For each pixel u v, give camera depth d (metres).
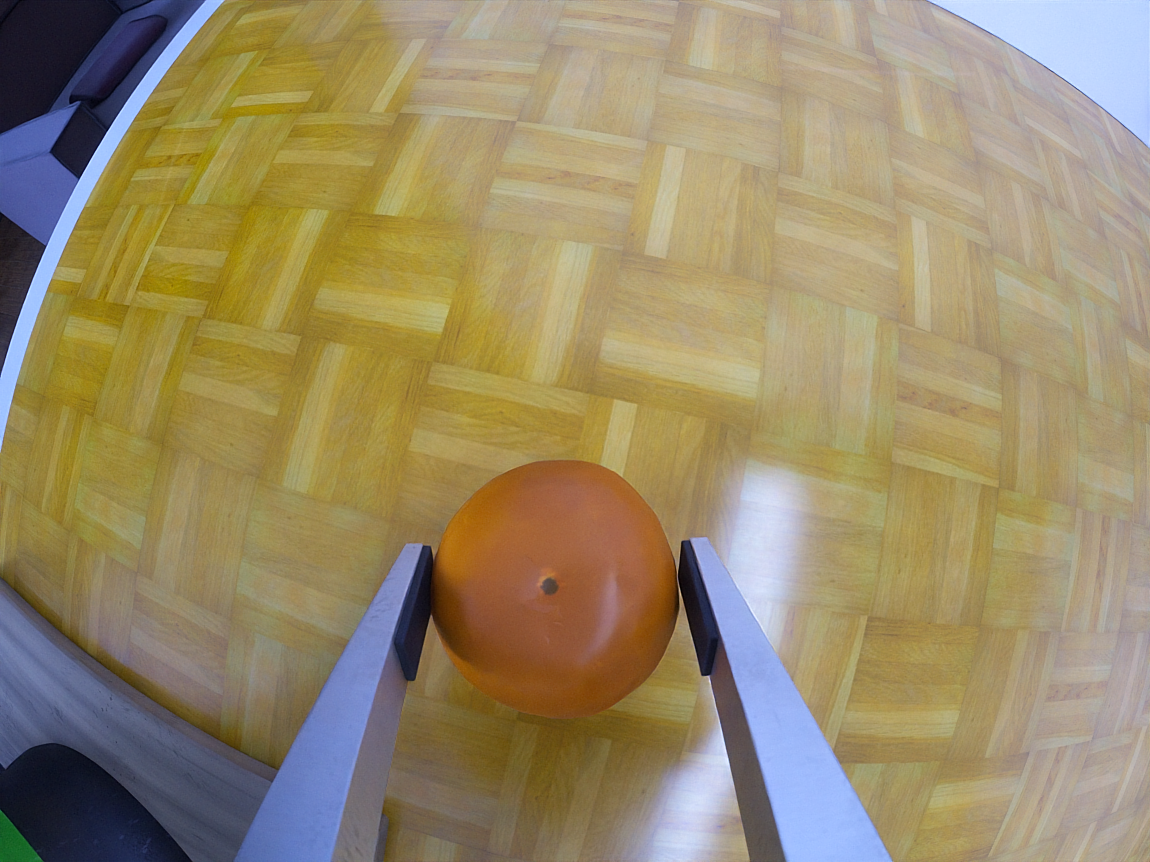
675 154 0.192
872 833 0.058
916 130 0.198
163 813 0.128
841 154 0.193
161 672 0.153
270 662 0.155
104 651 0.153
